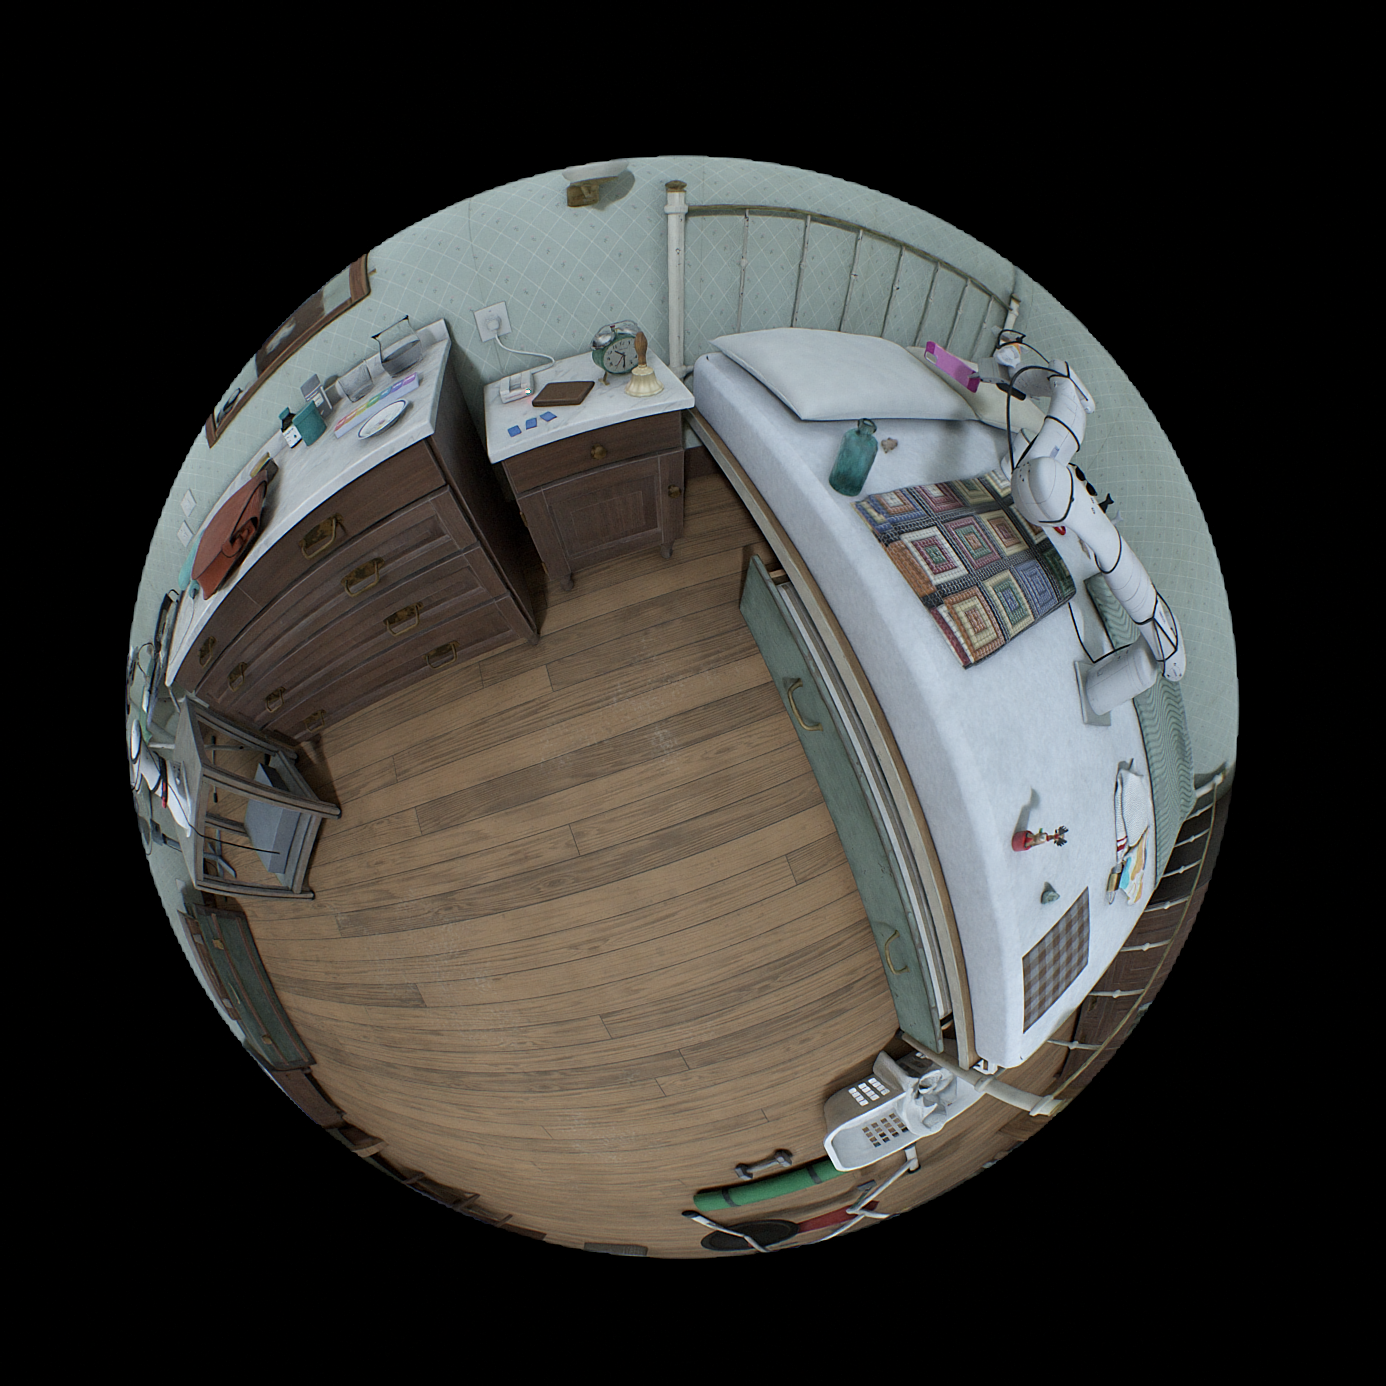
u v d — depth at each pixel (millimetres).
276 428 457
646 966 1036
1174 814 467
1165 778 506
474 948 1032
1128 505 670
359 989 936
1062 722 579
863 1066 905
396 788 1164
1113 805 528
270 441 458
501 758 1198
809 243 513
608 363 705
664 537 1207
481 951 1031
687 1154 792
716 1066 933
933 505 676
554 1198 602
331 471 435
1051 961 444
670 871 1115
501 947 1039
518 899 1084
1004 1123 550
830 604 813
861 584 678
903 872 922
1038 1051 768
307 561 544
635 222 410
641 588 1351
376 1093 737
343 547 588
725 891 1099
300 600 617
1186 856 380
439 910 1061
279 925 960
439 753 1199
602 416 724
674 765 1196
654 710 1239
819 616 840
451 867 1102
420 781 1173
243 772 1146
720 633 1307
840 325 879
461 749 1204
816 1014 982
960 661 604
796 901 1088
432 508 628
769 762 1198
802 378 676
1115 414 409
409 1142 614
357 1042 840
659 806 1165
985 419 764
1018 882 502
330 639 768
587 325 750
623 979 1023
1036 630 633
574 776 1186
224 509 335
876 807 852
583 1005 995
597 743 1212
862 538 671
